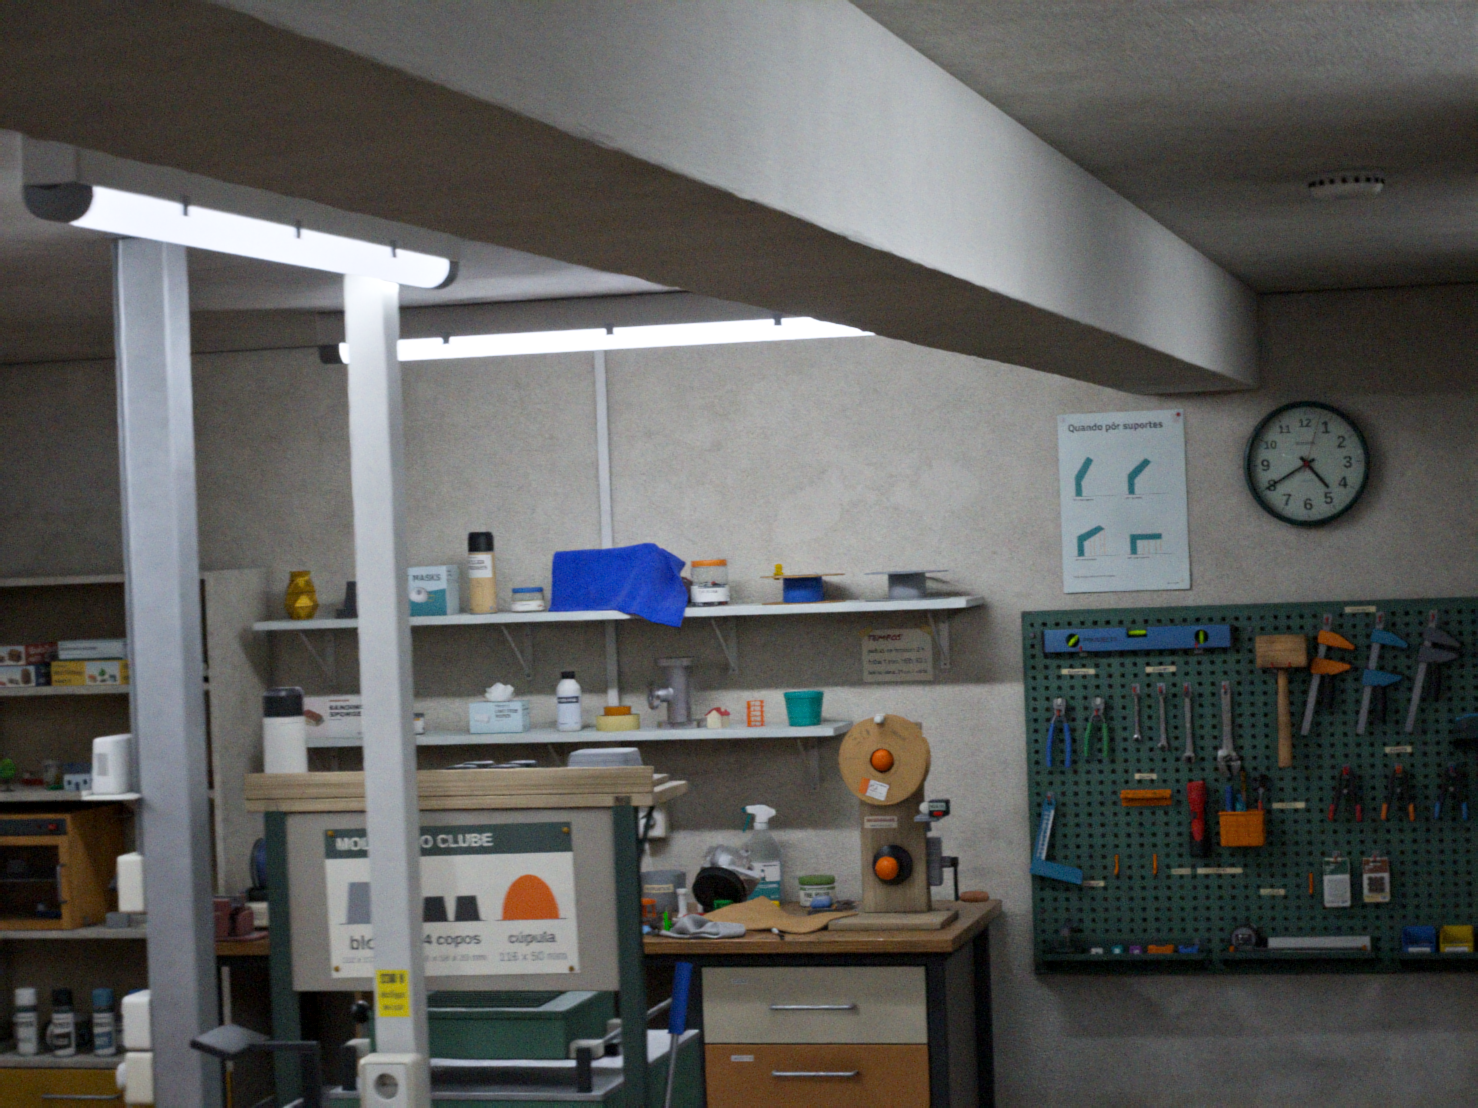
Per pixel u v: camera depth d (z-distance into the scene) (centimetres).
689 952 692.9
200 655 485.8
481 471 775.5
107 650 770.2
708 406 761.1
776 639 758.2
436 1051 486.2
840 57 285.5
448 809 480.2
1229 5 300.5
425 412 778.7
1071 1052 742.8
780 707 758.3
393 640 459.4
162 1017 481.1
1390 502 722.1
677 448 763.2
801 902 744.7
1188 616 731.8
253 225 398.9
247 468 790.6
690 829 764.4
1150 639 731.2
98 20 150.9
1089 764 738.1
